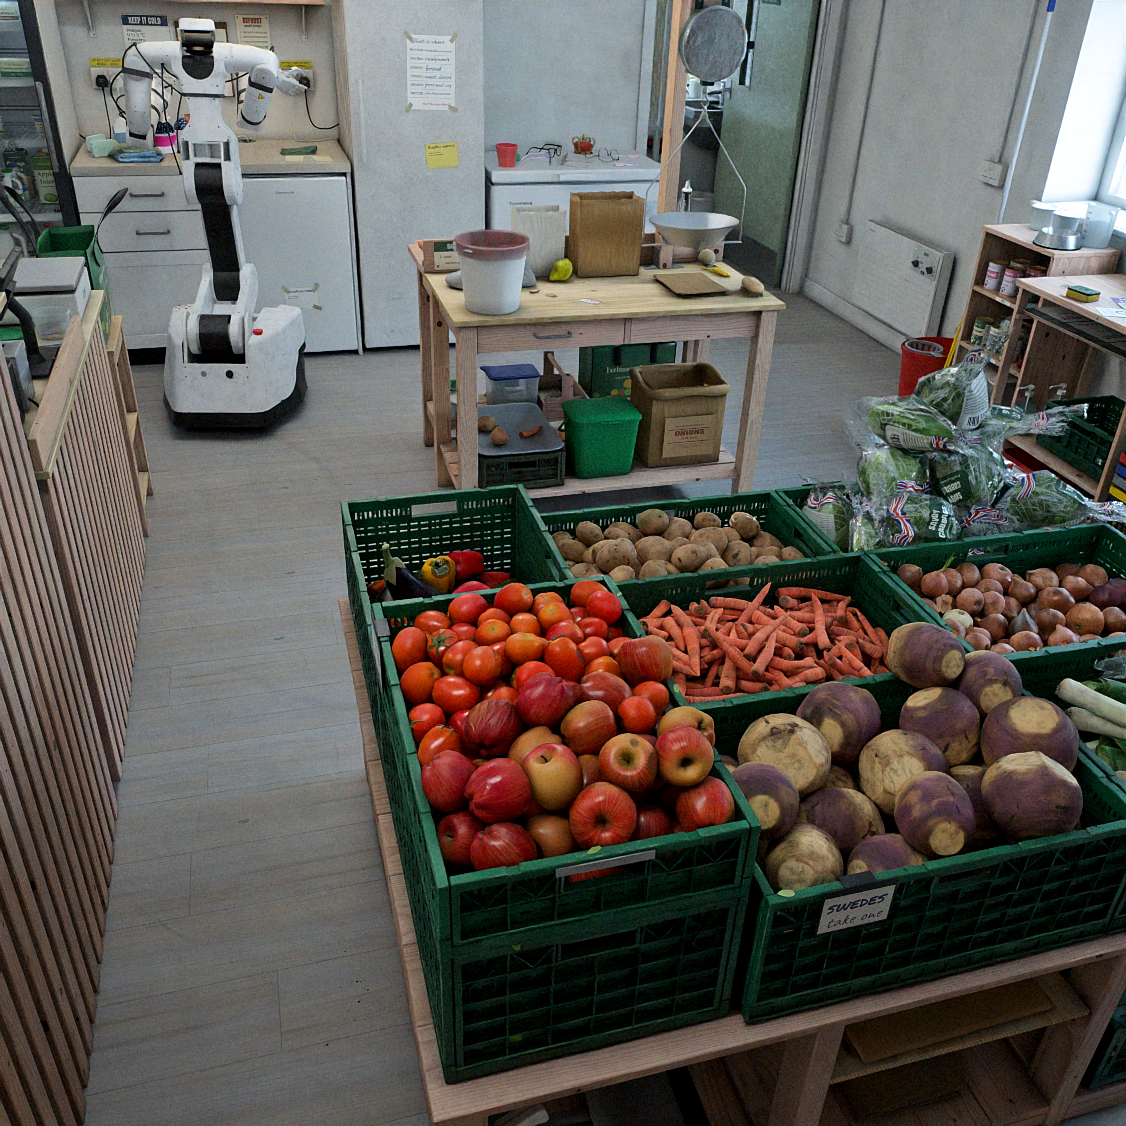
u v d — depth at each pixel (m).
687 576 2.038
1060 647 1.845
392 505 2.242
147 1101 1.844
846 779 1.630
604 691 1.407
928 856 1.471
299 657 2.985
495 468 3.488
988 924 1.515
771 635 1.857
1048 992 1.721
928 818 1.423
